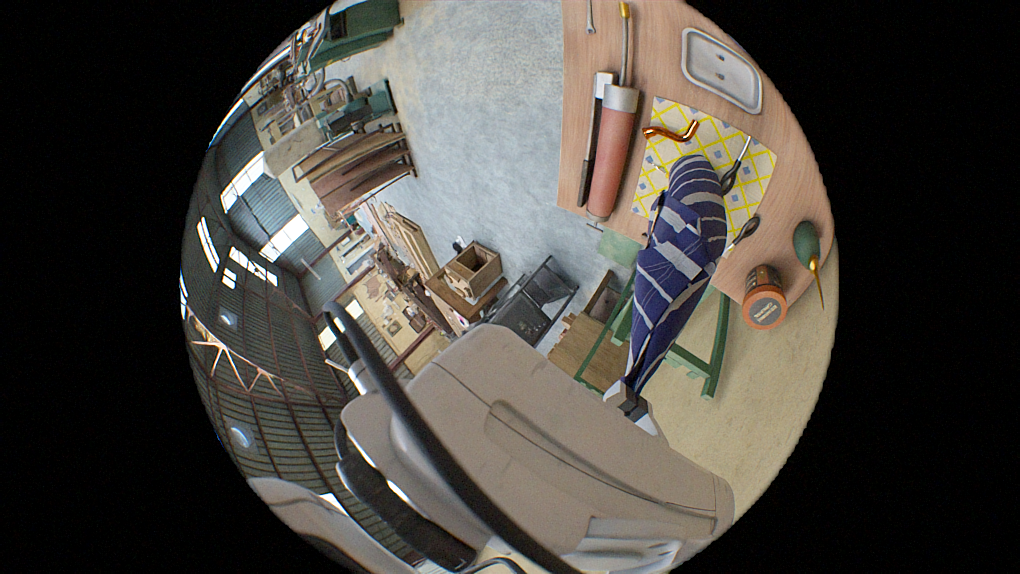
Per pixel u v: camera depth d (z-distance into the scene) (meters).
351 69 1.697
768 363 0.240
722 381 0.396
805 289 0.169
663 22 0.108
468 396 0.061
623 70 0.213
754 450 0.140
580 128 0.368
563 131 0.396
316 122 1.463
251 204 5.351
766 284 0.222
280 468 1.573
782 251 0.200
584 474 0.053
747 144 0.163
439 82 1.338
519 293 1.826
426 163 2.338
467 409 0.057
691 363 0.434
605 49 0.216
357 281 8.712
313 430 3.417
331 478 2.573
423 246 4.304
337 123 1.471
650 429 0.098
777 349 0.226
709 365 0.419
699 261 0.133
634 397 0.116
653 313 0.144
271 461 1.485
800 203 0.121
